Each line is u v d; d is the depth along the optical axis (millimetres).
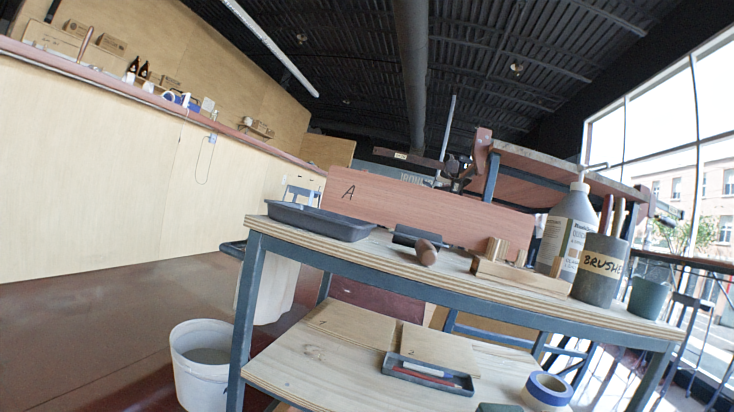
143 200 1438
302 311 1633
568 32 2776
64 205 920
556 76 3938
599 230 329
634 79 2255
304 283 2160
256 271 388
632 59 2233
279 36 5468
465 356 592
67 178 910
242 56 4549
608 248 297
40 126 697
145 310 1052
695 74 1172
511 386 487
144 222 1480
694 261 1063
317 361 479
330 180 640
